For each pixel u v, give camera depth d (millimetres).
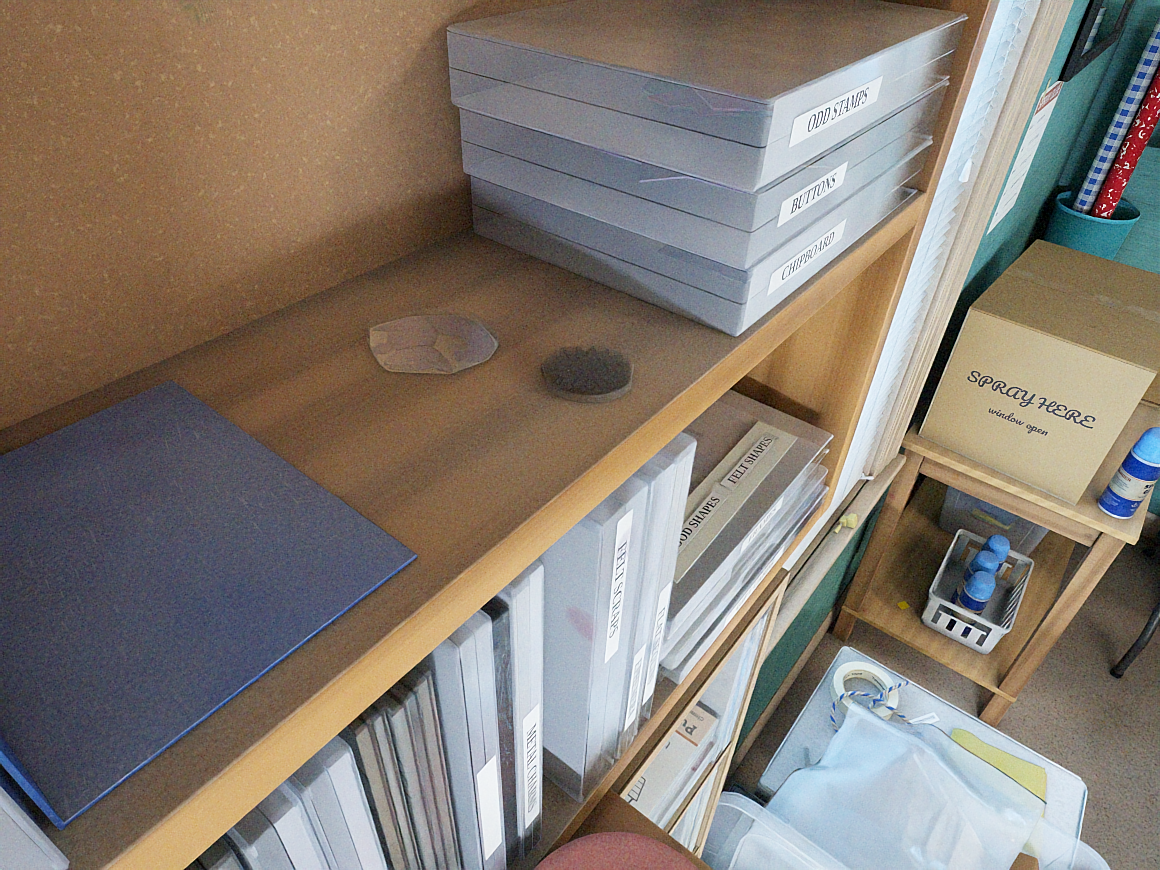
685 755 576
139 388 240
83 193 213
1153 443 1456
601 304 291
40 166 202
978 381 1604
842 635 2182
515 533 197
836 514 1586
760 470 451
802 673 2108
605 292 299
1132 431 1796
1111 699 2074
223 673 159
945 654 2004
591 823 375
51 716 150
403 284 298
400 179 300
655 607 327
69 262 218
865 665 1360
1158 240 2163
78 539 187
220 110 233
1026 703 2056
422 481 210
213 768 146
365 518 196
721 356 265
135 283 235
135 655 162
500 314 283
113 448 214
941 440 1723
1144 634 2030
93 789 140
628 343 270
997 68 1099
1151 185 2113
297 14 240
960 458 1698
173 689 156
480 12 297
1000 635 1933
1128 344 1446
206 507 197
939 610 2011
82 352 231
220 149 238
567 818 358
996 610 2119
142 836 136
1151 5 1936
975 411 1638
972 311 1546
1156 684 2115
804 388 500
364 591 177
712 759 644
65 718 150
